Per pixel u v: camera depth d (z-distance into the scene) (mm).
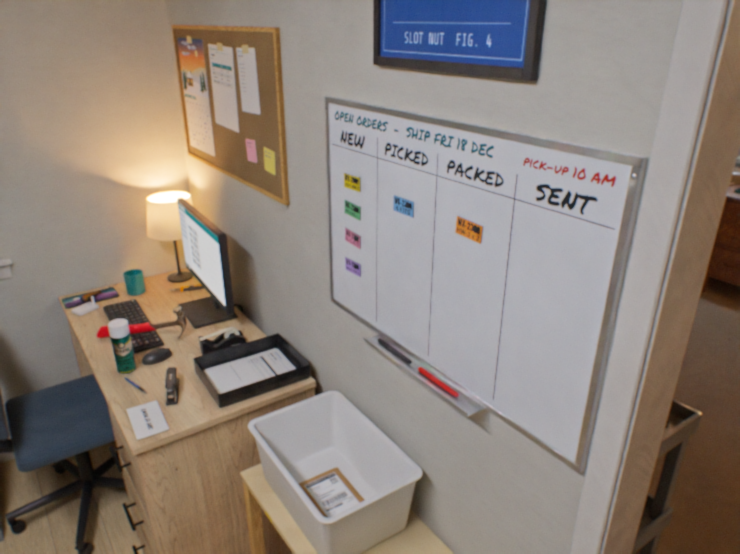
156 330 2257
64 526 2313
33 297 2487
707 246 917
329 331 1862
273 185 1921
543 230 1036
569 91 940
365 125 1409
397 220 1393
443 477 1516
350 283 1652
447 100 1175
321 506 1644
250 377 1953
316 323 1927
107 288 2564
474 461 1388
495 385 1242
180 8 2266
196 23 2168
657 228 861
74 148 2381
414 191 1313
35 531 2290
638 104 851
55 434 2103
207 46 2103
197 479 1816
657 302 895
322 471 1800
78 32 2251
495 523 1378
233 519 1961
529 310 1109
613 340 972
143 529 2005
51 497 2302
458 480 1462
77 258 2535
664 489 1628
